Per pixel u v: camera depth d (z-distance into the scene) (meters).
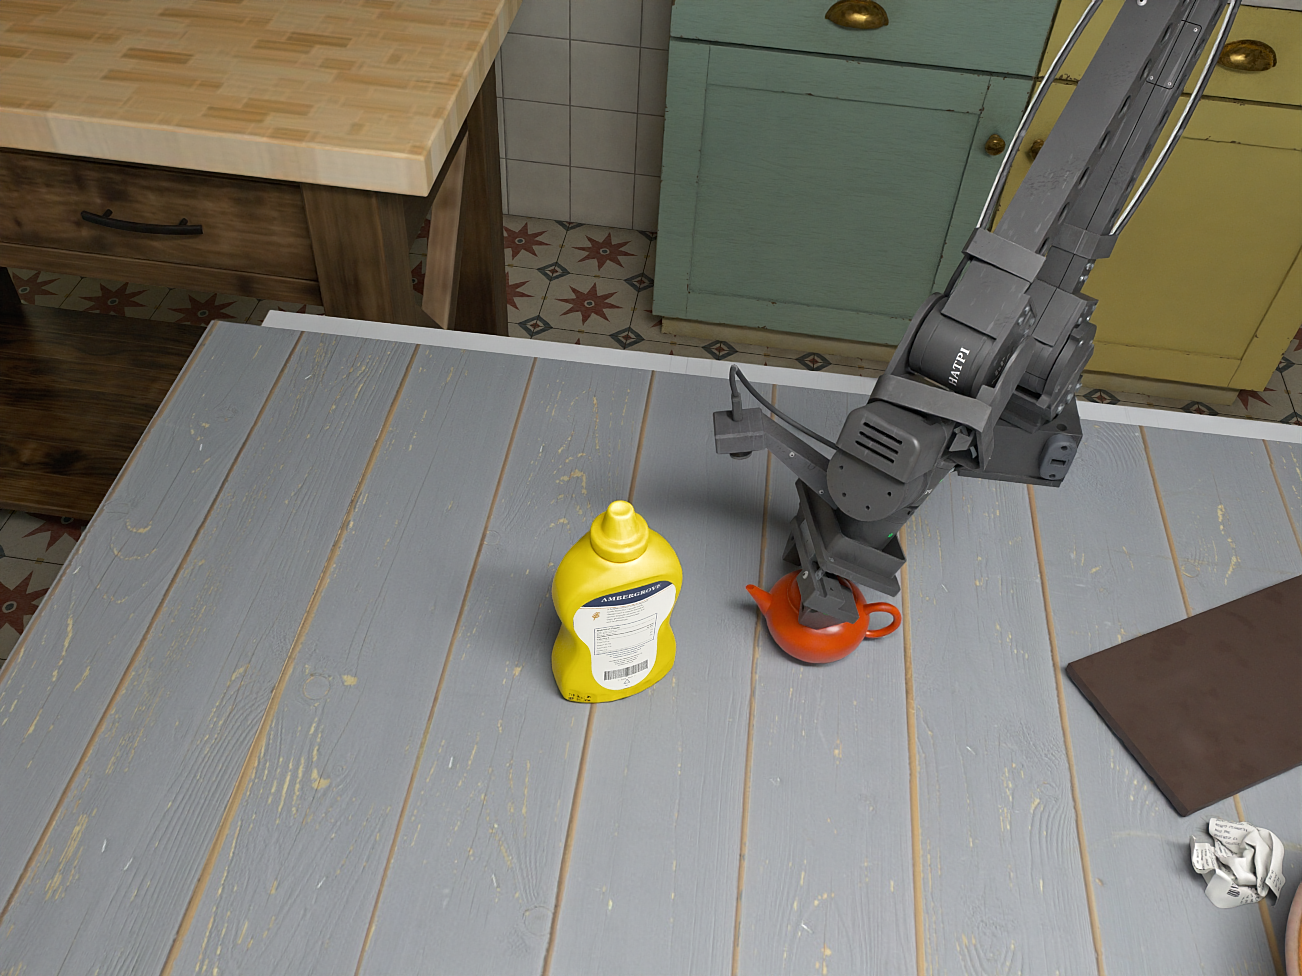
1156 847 0.848
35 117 1.292
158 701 0.895
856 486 0.799
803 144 2.108
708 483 1.080
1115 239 0.967
